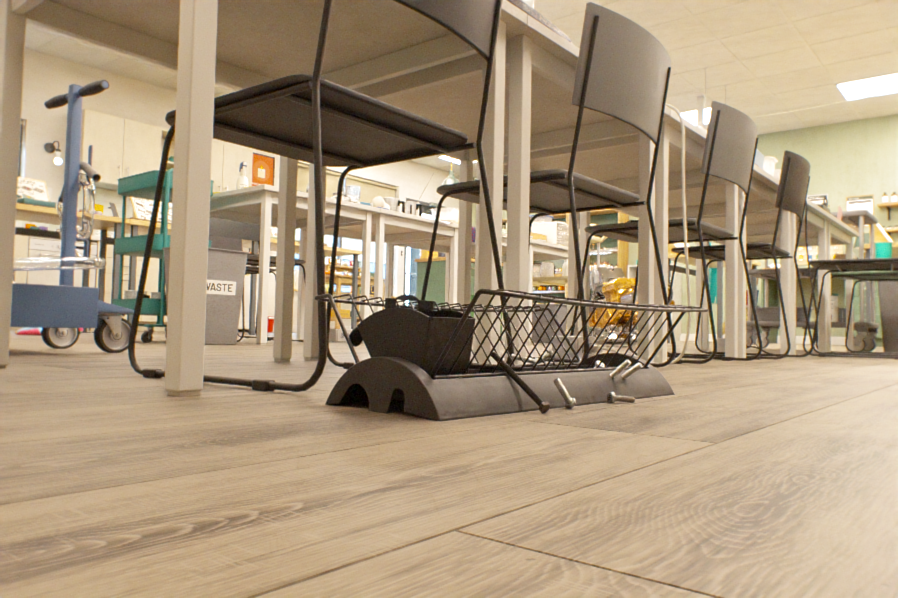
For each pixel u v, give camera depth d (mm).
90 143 7027
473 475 440
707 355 2800
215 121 1193
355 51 1602
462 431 629
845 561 287
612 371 986
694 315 9717
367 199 10534
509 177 1489
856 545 310
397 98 1924
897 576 270
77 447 507
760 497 397
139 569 260
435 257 8185
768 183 2893
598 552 292
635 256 10311
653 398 989
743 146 2281
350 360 1913
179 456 482
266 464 461
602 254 10636
